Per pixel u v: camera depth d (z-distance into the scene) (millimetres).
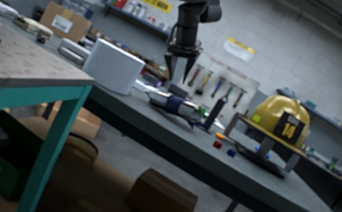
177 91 1525
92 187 1370
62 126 562
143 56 3591
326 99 3146
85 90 557
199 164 598
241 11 3338
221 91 3400
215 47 3424
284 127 736
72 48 808
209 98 3432
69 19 1282
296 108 760
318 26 3135
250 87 3325
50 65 462
